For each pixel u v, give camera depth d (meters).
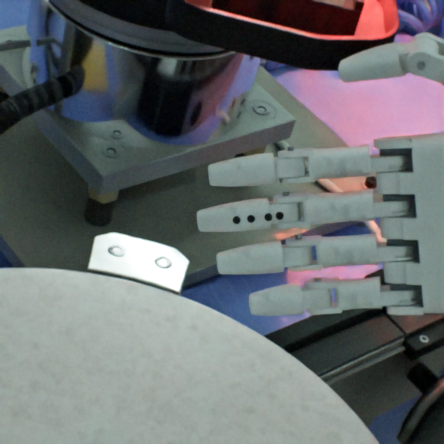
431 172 0.532
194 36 0.766
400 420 1.206
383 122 1.214
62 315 0.625
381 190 0.548
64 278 0.645
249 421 0.599
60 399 0.584
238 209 0.555
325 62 0.771
